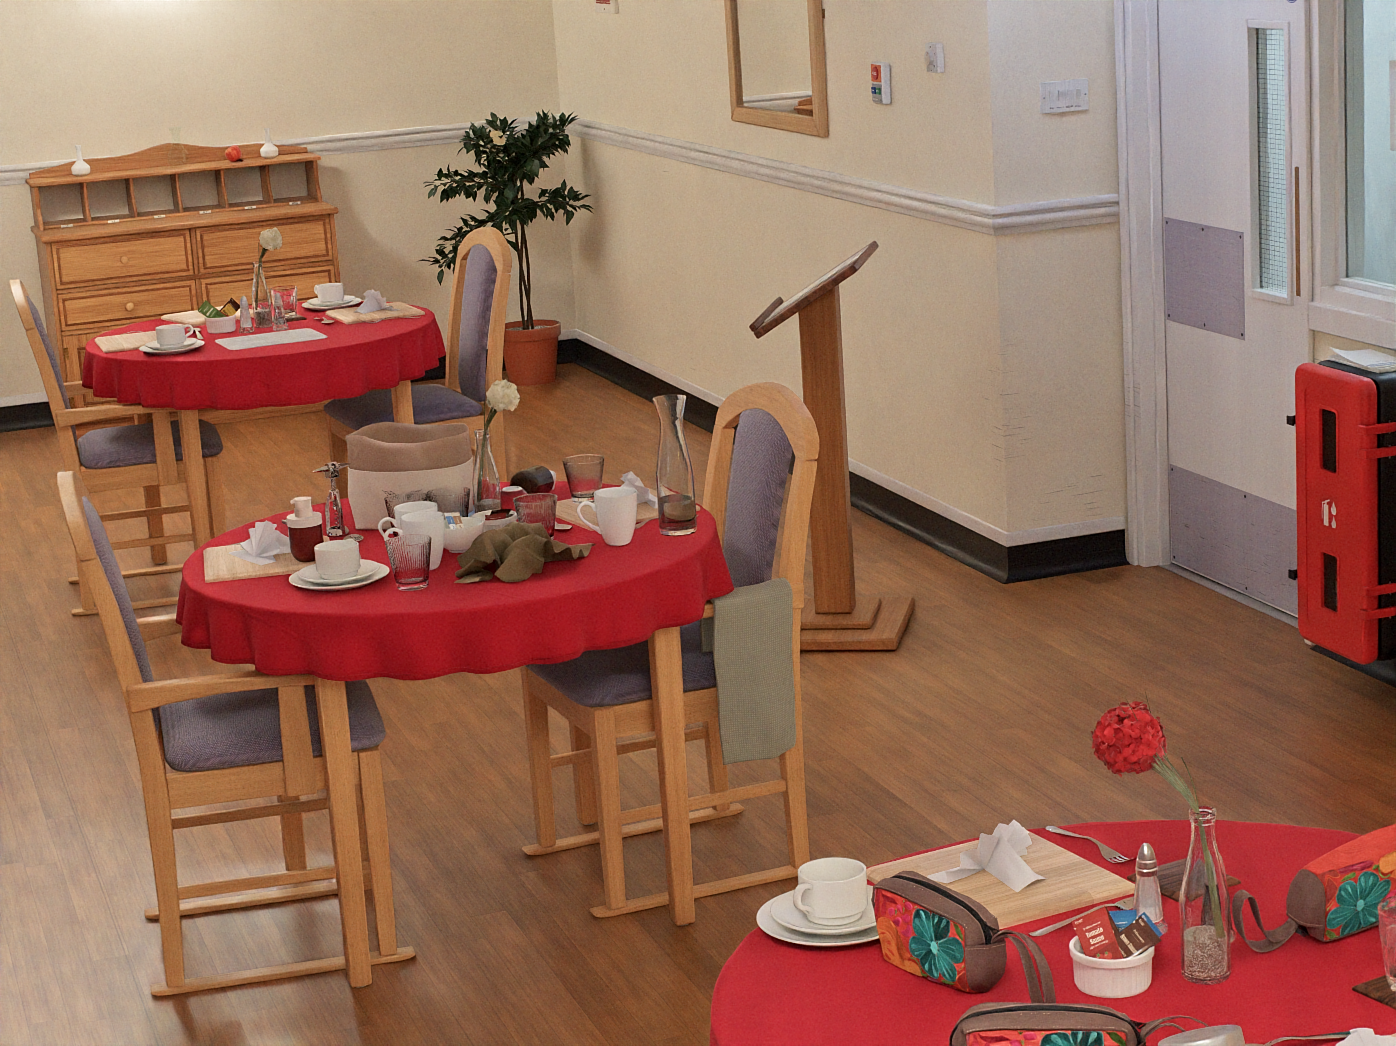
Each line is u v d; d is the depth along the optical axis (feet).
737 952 10.415
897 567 25.718
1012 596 24.438
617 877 17.442
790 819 17.877
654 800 19.638
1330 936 10.096
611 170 35.381
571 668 17.572
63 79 35.063
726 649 17.218
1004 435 24.685
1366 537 20.085
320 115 36.248
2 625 25.778
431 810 19.742
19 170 35.060
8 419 35.704
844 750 20.471
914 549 26.352
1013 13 23.865
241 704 17.105
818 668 22.625
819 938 10.454
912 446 26.803
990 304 24.565
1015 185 24.211
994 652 22.747
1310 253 21.557
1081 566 25.182
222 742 16.528
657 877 18.113
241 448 33.502
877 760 20.191
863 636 23.057
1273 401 22.977
